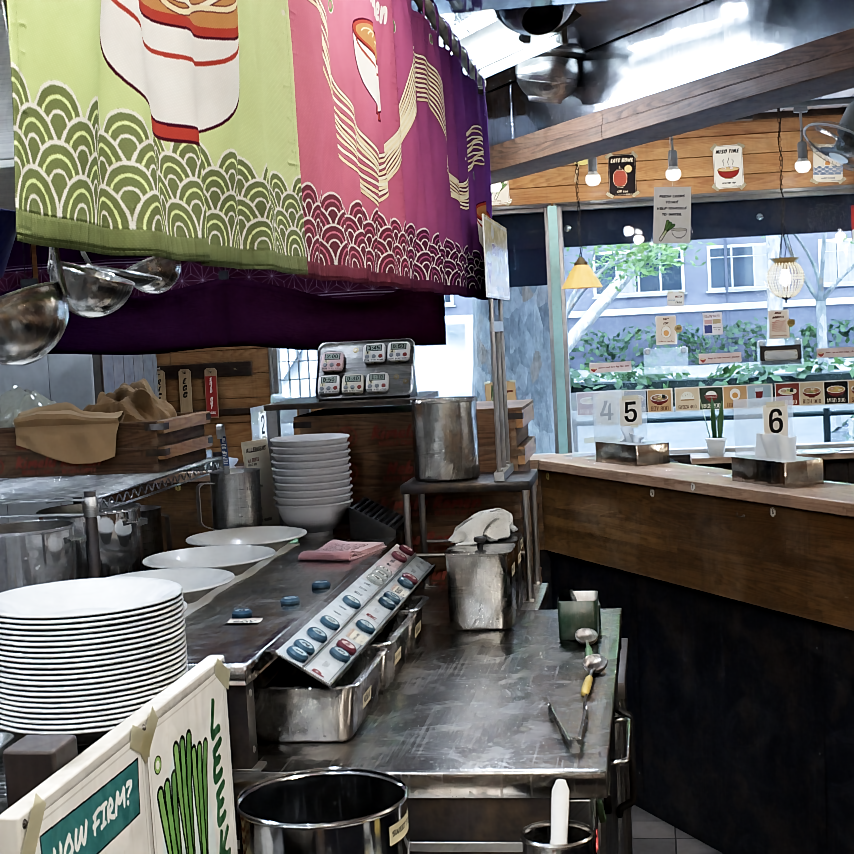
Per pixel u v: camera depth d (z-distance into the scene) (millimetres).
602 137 4605
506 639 2969
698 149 6489
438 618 3224
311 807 1947
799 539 3554
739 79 3894
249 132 1472
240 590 2766
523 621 3142
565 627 2920
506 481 3346
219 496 3398
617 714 3100
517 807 2082
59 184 989
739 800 3936
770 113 6407
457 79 3146
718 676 3991
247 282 4140
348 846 1734
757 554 3726
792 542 3582
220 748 1071
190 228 1243
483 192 3487
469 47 4399
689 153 6496
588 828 1990
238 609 2513
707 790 4085
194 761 1008
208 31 1335
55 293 1355
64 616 1824
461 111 3165
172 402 6982
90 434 3356
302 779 1942
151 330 4190
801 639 3623
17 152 923
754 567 3743
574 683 2573
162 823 940
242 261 1464
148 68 1198
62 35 988
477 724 2339
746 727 3880
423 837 2109
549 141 4946
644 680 4374
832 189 6438
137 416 3463
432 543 3679
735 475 3905
